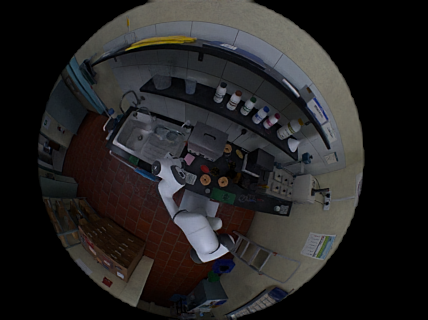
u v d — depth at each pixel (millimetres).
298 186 758
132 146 1021
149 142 897
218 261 1262
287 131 407
